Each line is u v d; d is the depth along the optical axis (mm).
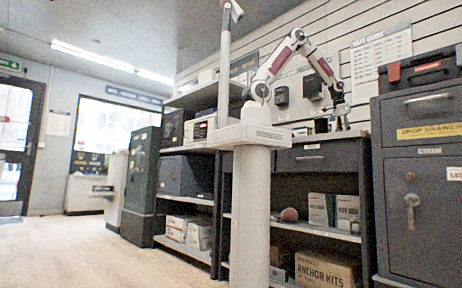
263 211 1041
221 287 1516
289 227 1279
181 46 3423
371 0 1554
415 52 1347
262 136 1046
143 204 2369
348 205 1193
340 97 1336
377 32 1497
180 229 2116
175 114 2262
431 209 872
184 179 2102
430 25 1316
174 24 2946
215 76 2377
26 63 3975
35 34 3288
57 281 1542
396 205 947
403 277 909
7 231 2836
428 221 874
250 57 2295
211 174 2299
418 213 897
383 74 1105
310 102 1761
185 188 2101
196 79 2960
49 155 4060
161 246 2378
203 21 2871
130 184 2662
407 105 954
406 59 1040
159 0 2556
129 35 3207
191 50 3532
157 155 2463
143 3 2609
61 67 4247
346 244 1464
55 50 3676
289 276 1410
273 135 1081
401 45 1394
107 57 3823
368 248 1018
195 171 2184
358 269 1145
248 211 1028
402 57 1383
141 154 2540
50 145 4080
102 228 3094
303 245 1666
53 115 4139
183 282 1570
